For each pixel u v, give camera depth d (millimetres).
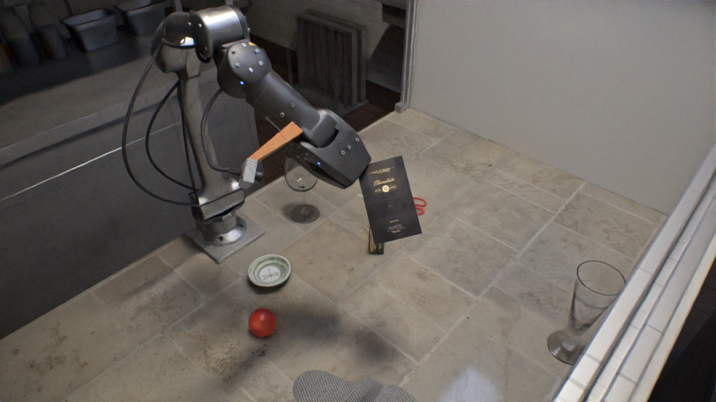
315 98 3280
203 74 1563
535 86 1355
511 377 919
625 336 284
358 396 855
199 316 1025
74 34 1625
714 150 422
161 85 1482
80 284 1570
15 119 1326
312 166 795
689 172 1187
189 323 1012
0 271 1359
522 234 1218
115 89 1462
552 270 1126
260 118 3116
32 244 1394
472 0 1361
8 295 1406
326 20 3086
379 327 1005
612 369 268
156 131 1537
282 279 1087
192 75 956
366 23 2959
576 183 1378
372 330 999
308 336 988
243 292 1075
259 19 3646
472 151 1501
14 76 1528
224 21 731
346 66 2992
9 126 1298
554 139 1392
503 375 922
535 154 1459
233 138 1792
